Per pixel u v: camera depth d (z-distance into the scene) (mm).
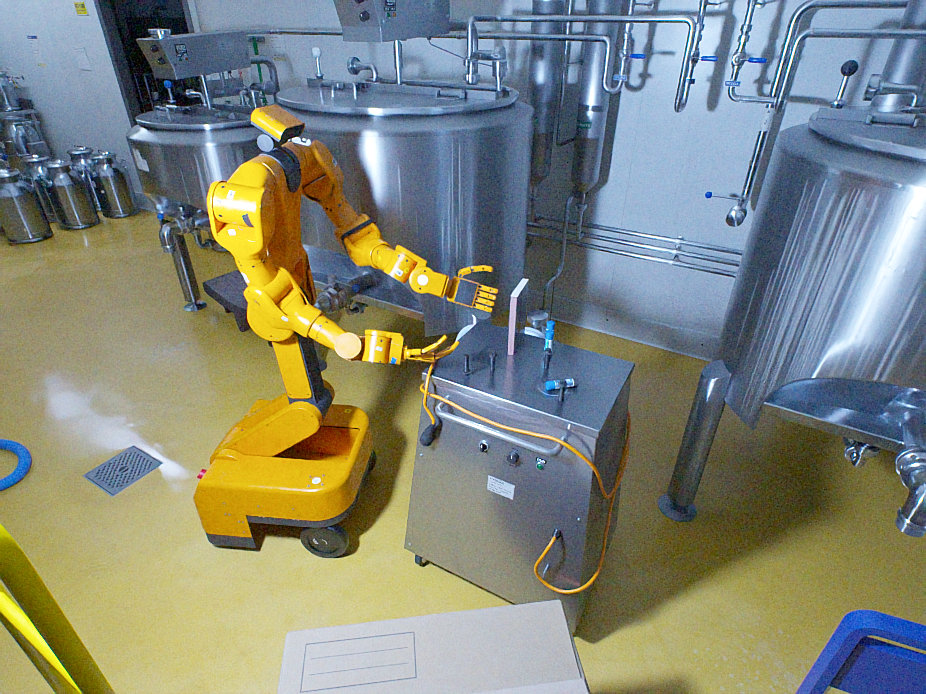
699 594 1972
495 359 1729
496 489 1690
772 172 1688
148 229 5333
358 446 2094
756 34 2514
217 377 3147
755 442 2682
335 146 1953
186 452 2604
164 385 3077
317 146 1711
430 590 1981
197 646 1802
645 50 2777
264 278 1511
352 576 2030
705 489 2413
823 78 2460
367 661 1253
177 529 2213
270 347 3436
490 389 1589
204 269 4493
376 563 2078
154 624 1866
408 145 1929
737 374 1857
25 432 2724
